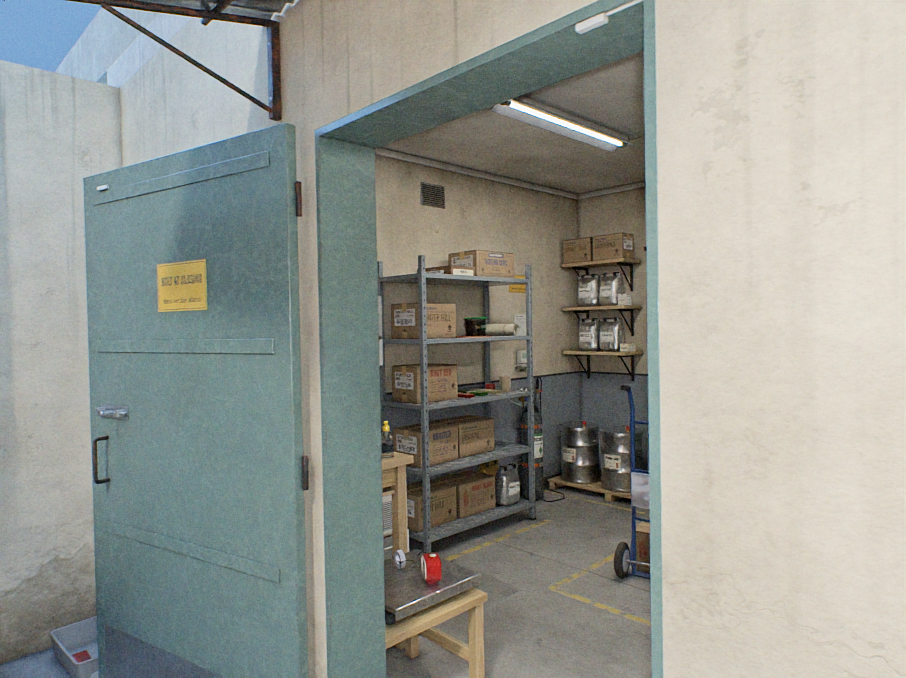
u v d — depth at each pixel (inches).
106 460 90.59
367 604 74.39
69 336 114.94
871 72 31.67
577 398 229.77
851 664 33.06
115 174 87.27
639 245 212.07
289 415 69.80
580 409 231.14
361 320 73.72
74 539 115.55
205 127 91.87
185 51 96.56
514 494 179.42
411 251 173.18
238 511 74.99
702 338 38.43
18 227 109.43
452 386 164.62
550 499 202.03
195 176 77.41
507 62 50.99
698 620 39.12
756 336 36.10
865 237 32.06
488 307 192.66
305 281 72.48
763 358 35.86
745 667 37.09
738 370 36.90
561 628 116.36
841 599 33.31
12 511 108.87
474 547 159.69
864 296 32.16
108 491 90.53
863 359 32.27
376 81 61.59
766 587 36.09
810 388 34.12
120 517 89.01
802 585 34.69
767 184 35.43
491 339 168.42
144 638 86.57
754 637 36.66
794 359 34.66
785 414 35.08
